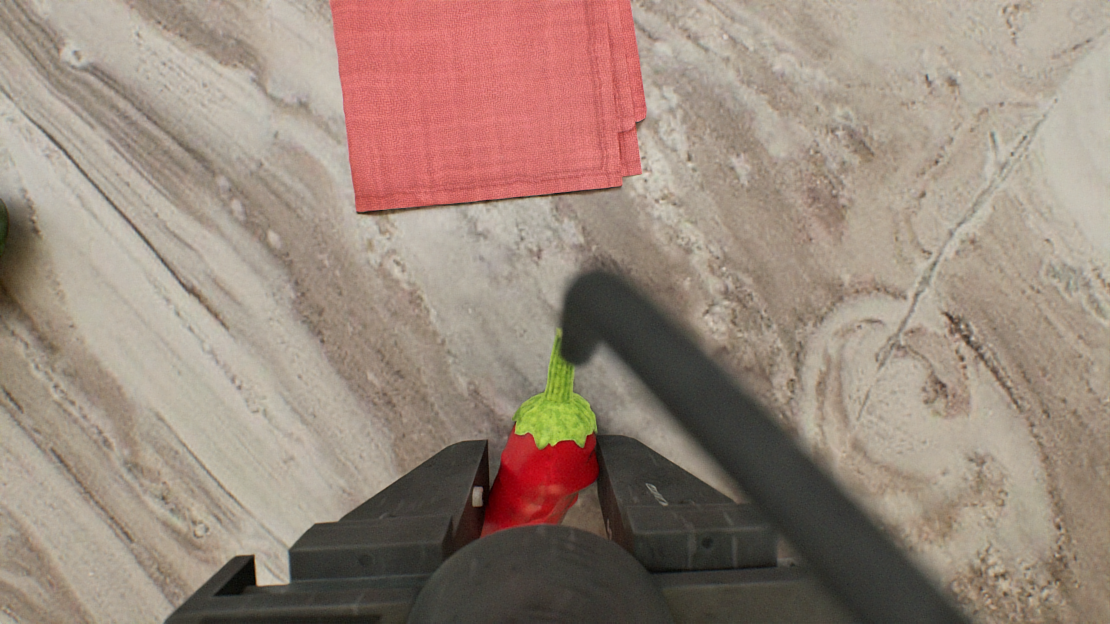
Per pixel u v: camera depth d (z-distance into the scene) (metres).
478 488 0.153
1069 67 0.196
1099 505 0.199
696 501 0.138
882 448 0.199
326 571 0.107
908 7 0.196
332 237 0.196
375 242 0.196
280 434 0.198
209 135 0.196
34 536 0.198
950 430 0.199
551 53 0.191
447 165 0.192
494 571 0.084
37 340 0.197
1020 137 0.197
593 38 0.191
